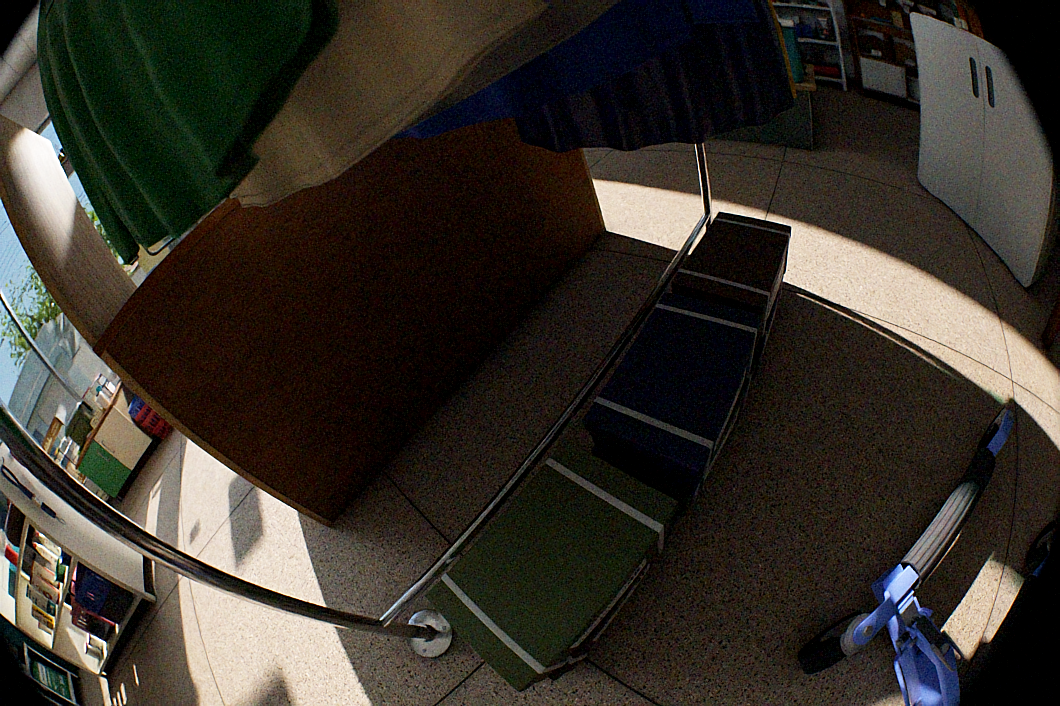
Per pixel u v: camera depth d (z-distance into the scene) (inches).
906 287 23.32
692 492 19.22
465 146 31.67
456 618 15.57
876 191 34.04
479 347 40.95
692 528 21.63
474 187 33.98
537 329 42.24
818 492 18.50
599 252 48.26
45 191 10.31
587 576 15.12
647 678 15.42
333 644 23.27
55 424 47.00
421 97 8.07
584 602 14.24
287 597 13.24
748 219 28.09
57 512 20.54
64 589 15.32
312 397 28.88
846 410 20.92
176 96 3.96
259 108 5.58
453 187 32.40
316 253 25.75
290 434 28.13
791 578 15.71
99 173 6.93
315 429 29.79
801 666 10.05
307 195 23.69
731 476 22.83
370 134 8.84
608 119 23.87
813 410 22.61
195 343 20.62
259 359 24.73
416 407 37.25
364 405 32.84
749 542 18.99
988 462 6.91
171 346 19.21
